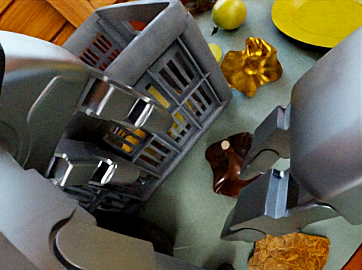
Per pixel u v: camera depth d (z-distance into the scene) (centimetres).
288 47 27.7
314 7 28.1
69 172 11.4
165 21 15.4
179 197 25.4
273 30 30.9
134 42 15.0
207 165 25.7
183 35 17.5
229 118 27.3
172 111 21.5
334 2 26.3
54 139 8.3
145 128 14.8
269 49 24.3
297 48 26.7
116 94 11.0
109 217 16.4
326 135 5.5
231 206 21.6
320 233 15.6
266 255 16.8
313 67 8.7
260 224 8.3
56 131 8.1
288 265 15.3
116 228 15.4
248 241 10.6
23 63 5.0
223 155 24.2
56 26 38.2
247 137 23.3
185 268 5.2
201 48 19.3
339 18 24.5
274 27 31.1
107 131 18.0
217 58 33.4
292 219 6.9
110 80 10.7
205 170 25.5
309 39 24.1
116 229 15.3
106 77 10.7
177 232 23.2
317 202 5.8
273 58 24.7
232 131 26.2
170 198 26.0
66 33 40.4
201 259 20.1
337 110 5.6
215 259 19.4
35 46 5.9
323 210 5.7
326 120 5.9
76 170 11.7
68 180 11.6
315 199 6.0
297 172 6.4
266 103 25.4
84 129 15.7
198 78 22.0
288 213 7.0
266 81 26.2
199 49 19.2
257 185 9.7
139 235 16.5
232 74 26.5
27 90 5.4
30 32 35.2
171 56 18.4
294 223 7.1
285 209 7.2
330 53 7.7
